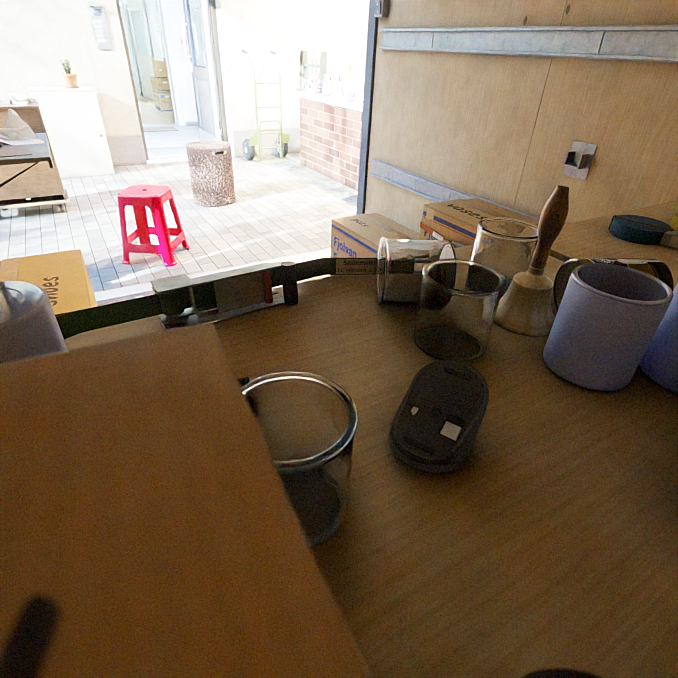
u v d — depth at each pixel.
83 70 4.588
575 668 0.233
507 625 0.249
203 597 0.066
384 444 0.360
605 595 0.265
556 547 0.290
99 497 0.080
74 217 3.653
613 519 0.310
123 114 4.953
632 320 0.382
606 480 0.338
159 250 2.885
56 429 0.094
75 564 0.070
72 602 0.065
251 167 5.370
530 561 0.281
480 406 0.336
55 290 1.359
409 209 2.684
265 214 3.908
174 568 0.070
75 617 0.063
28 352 0.327
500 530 0.299
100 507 0.079
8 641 0.061
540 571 0.276
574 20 1.611
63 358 0.115
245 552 0.072
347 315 0.531
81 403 0.101
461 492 0.324
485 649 0.239
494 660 0.235
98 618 0.063
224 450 0.091
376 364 0.451
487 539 0.293
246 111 5.599
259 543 0.074
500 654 0.237
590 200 1.727
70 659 0.059
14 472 0.084
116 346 0.121
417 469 0.340
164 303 0.485
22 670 0.058
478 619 0.251
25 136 1.805
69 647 0.060
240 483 0.084
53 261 1.534
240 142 5.737
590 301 0.394
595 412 0.403
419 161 2.502
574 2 1.596
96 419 0.097
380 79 2.611
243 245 3.289
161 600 0.066
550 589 0.267
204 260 3.036
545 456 0.356
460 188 2.289
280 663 0.060
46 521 0.076
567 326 0.422
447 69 2.166
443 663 0.233
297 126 6.028
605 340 0.398
